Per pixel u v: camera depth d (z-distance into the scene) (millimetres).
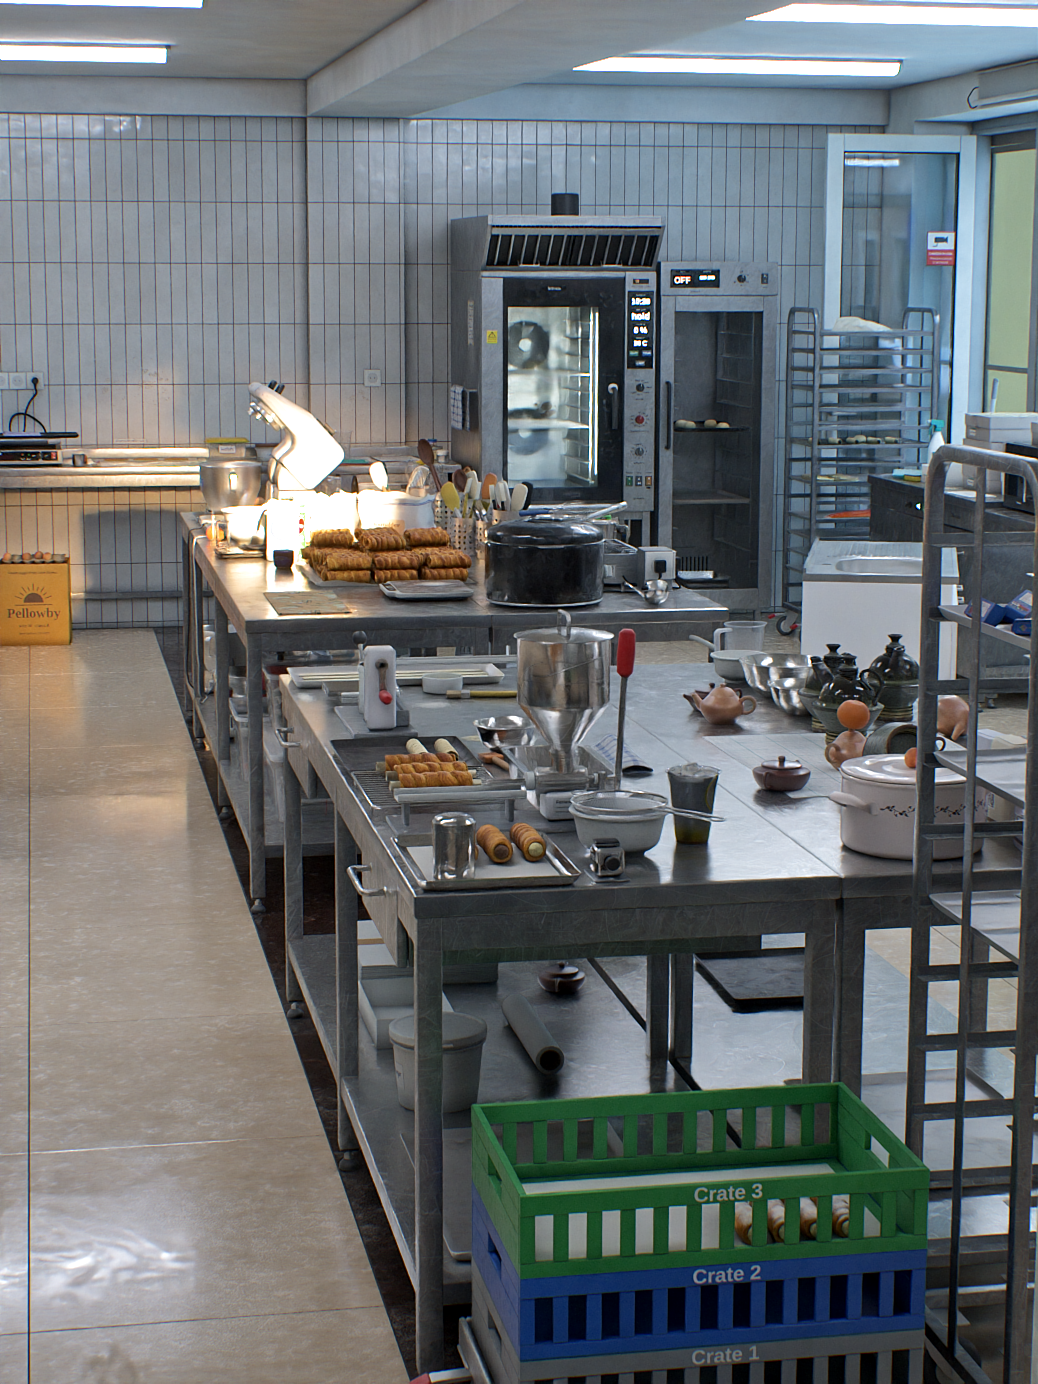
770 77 12257
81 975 6516
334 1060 5187
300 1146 5250
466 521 8533
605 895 3976
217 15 9345
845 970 4083
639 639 7233
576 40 8332
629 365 12133
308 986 5714
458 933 3947
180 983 6446
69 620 12239
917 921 3966
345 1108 5085
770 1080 5060
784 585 12606
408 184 12728
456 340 12679
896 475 11401
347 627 7048
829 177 12534
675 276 12263
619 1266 3524
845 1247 3587
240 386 12737
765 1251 3564
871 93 13039
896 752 4618
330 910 7184
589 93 12757
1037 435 10134
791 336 12397
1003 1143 4687
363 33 10039
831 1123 3977
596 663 4319
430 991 3953
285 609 7169
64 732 9931
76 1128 5356
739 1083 5041
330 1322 4373
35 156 12355
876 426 12125
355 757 4997
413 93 10856
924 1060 4008
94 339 12559
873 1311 3694
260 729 7062
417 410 12932
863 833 4179
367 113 12254
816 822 4438
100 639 12428
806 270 13204
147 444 12698
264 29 9884
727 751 5085
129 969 6573
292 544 8365
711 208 13051
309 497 9164
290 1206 4913
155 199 12500
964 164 12657
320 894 7368
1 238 12389
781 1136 3964
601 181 12915
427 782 4523
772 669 5658
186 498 12780
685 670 6122
